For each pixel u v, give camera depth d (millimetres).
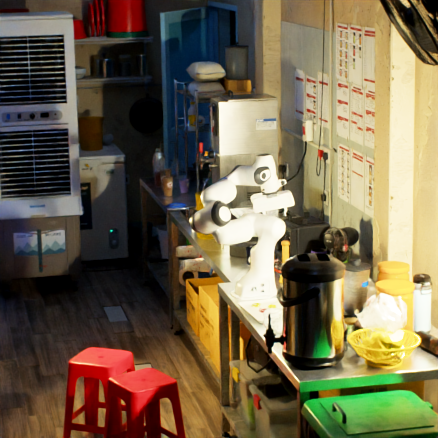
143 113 10138
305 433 4614
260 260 5789
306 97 7448
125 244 9574
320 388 4717
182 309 7810
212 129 7476
